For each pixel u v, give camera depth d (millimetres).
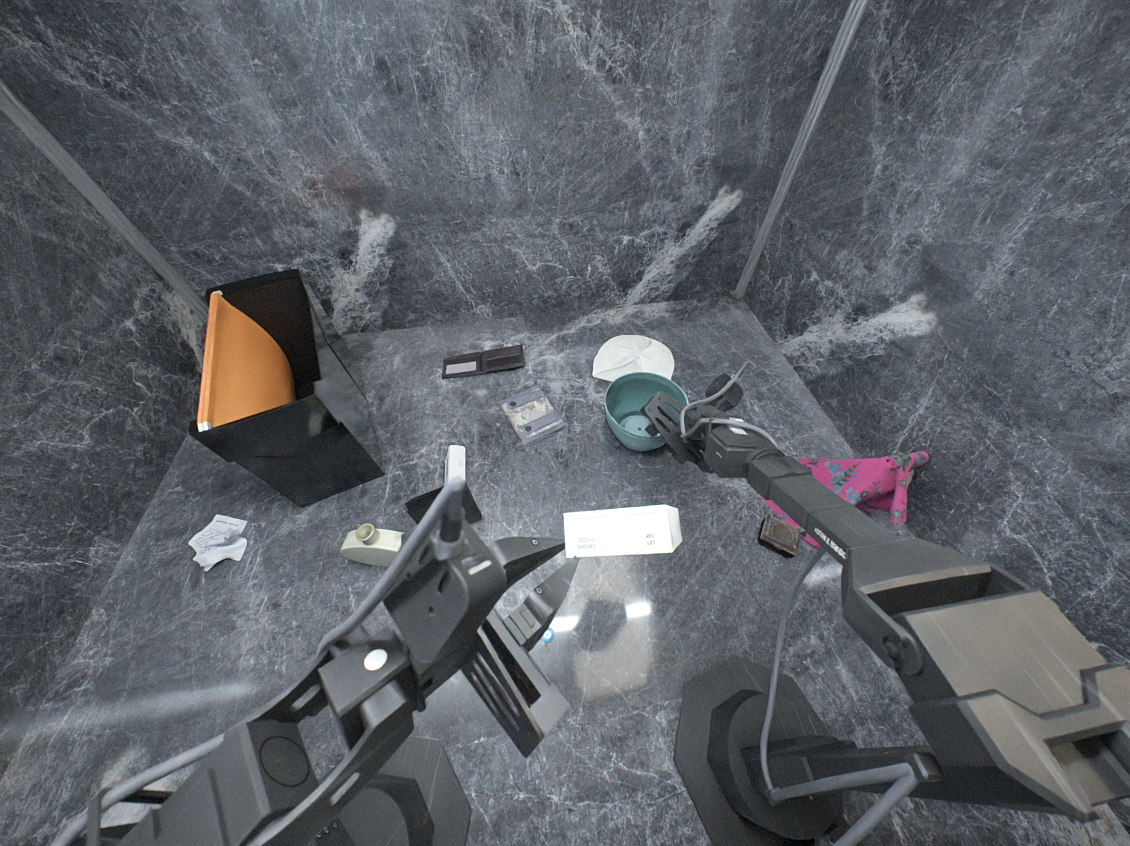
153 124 616
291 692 193
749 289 1067
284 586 617
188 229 741
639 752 499
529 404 833
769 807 411
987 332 533
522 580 627
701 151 793
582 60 647
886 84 625
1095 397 439
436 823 451
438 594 163
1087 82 414
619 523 303
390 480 735
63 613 557
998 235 507
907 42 586
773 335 991
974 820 463
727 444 400
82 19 521
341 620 588
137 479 685
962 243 549
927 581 239
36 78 556
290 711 197
